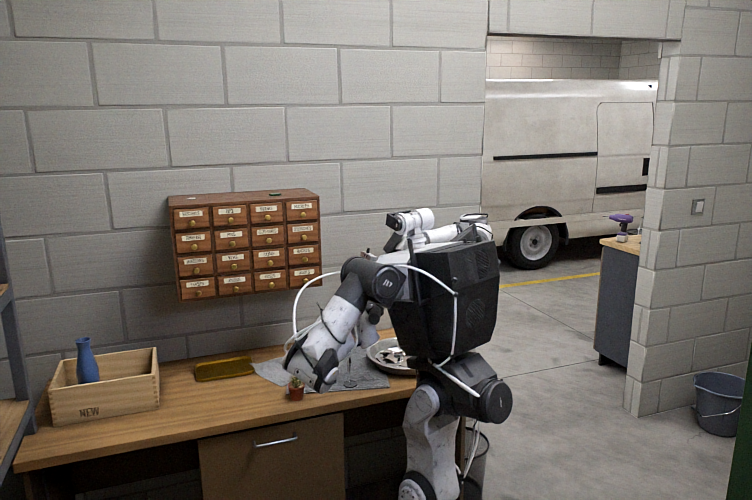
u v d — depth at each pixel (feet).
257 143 7.280
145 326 7.327
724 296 10.923
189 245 6.486
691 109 9.593
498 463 9.546
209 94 6.955
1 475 4.736
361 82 7.562
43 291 6.821
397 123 7.867
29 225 6.612
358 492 8.868
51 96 6.396
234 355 7.660
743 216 10.603
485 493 8.813
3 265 5.405
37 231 6.655
